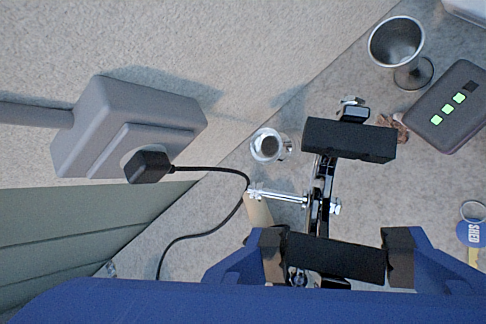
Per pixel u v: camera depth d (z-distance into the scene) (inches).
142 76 11.29
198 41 11.11
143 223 26.33
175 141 12.46
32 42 8.37
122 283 4.00
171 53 11.00
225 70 13.22
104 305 3.64
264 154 15.98
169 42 10.54
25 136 11.13
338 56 16.56
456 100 10.11
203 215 21.97
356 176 15.58
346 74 16.16
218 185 21.24
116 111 9.91
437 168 13.48
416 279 4.29
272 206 18.51
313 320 2.94
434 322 2.70
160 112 11.32
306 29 13.40
